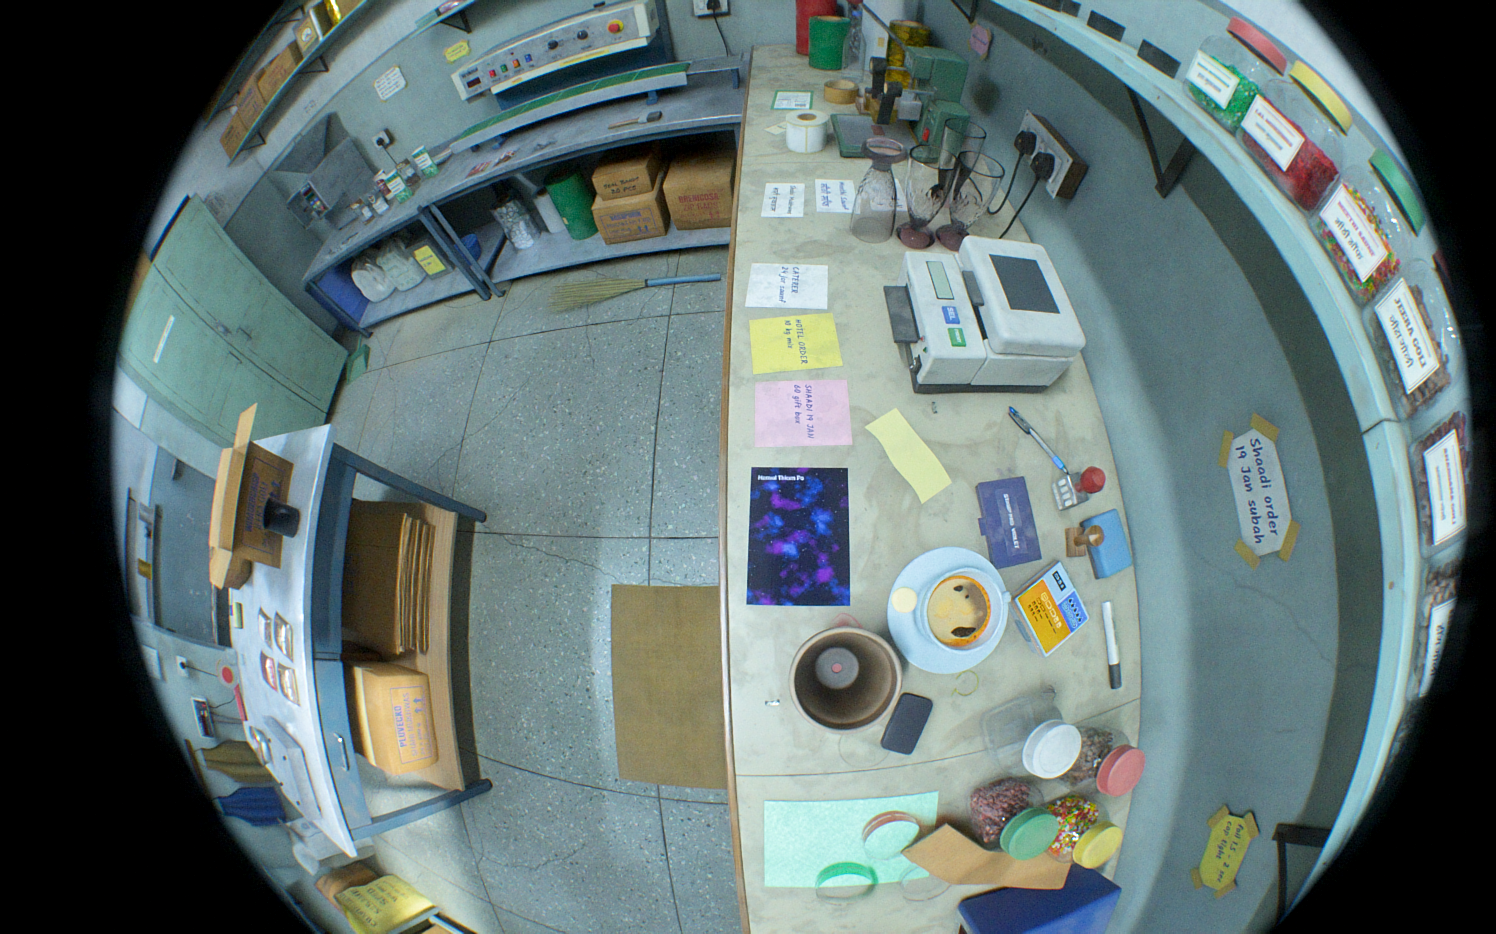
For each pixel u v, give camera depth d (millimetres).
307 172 757
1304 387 196
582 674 1194
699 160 1519
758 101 946
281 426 1125
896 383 603
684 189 1480
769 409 590
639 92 1116
